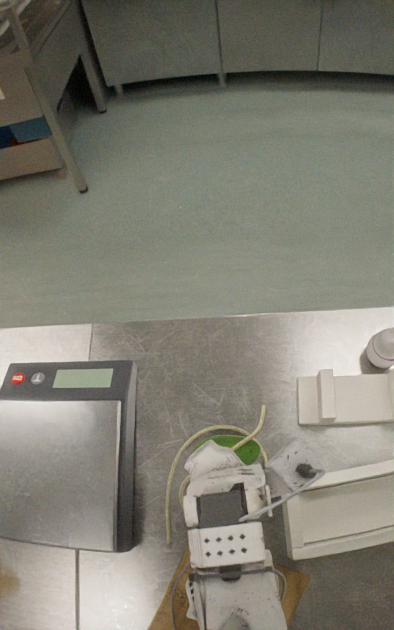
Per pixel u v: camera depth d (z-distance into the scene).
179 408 0.542
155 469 0.508
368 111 2.044
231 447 0.461
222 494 0.281
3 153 1.860
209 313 1.564
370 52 1.898
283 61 2.020
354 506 0.439
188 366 0.568
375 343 0.503
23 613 0.426
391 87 2.156
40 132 1.614
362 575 0.413
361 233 1.658
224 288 1.606
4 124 1.522
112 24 1.804
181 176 1.914
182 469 0.504
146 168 1.969
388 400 0.500
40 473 0.454
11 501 0.440
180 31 1.864
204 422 0.530
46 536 0.418
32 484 0.449
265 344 0.570
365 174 1.814
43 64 1.367
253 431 0.517
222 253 1.682
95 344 0.598
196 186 1.872
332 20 1.748
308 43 1.898
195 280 1.637
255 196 1.806
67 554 0.464
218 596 0.244
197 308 1.579
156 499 0.490
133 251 1.737
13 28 1.146
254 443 0.478
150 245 1.741
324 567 0.426
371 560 0.420
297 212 1.741
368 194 1.754
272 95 2.170
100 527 0.420
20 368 0.556
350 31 1.795
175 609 0.407
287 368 0.550
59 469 0.455
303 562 0.433
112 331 0.605
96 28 1.817
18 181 2.063
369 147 1.900
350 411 0.501
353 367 0.539
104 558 0.459
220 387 0.549
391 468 0.422
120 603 0.430
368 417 0.494
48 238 1.834
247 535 0.259
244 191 1.827
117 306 1.622
